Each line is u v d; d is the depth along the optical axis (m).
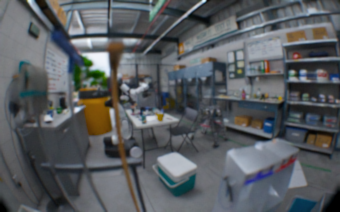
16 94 0.420
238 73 3.017
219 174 1.358
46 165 0.383
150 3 3.218
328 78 0.785
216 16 3.560
